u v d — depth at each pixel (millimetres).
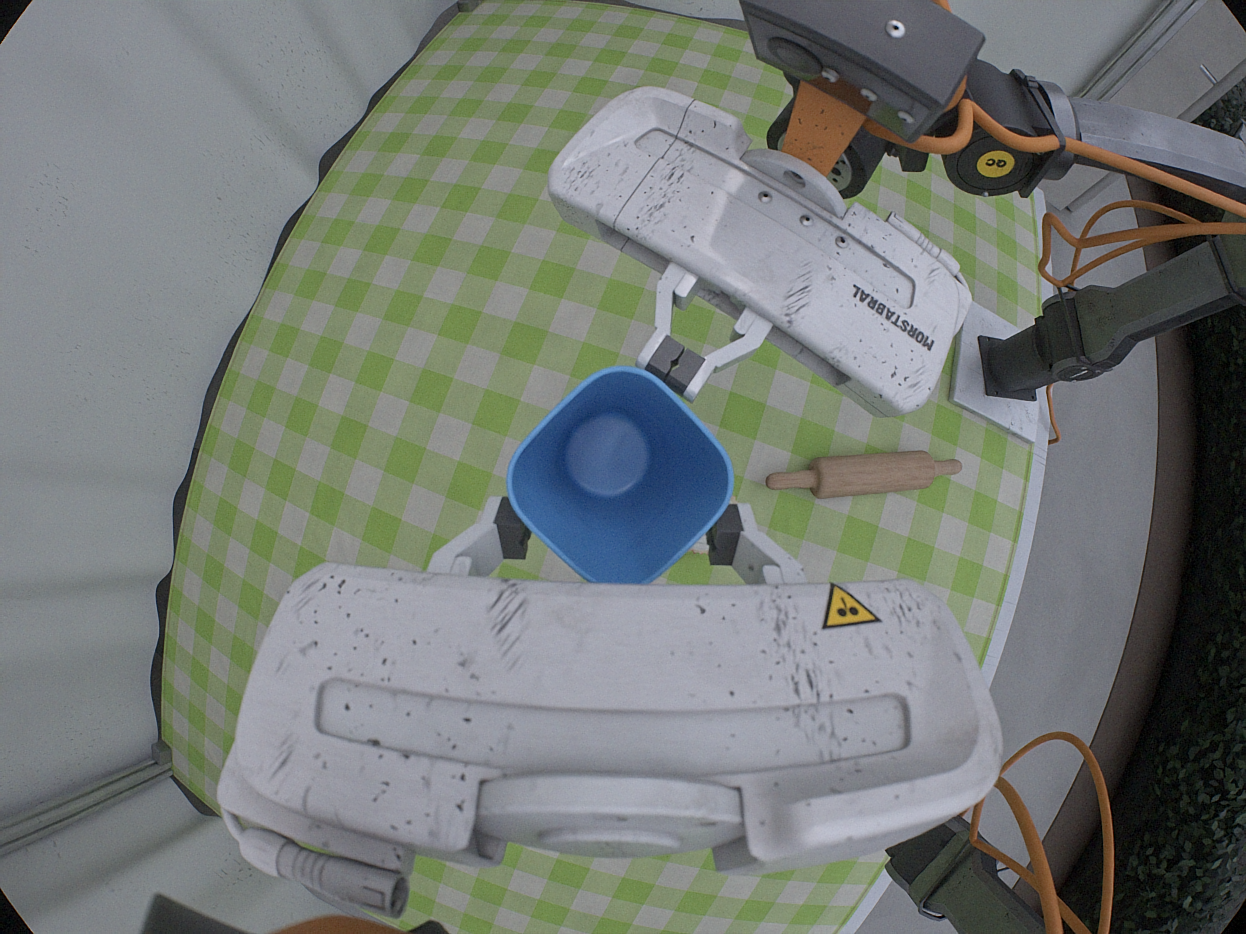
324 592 113
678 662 104
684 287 189
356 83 488
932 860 268
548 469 203
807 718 94
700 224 180
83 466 301
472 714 93
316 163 515
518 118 521
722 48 537
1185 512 1219
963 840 255
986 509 458
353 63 462
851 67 93
